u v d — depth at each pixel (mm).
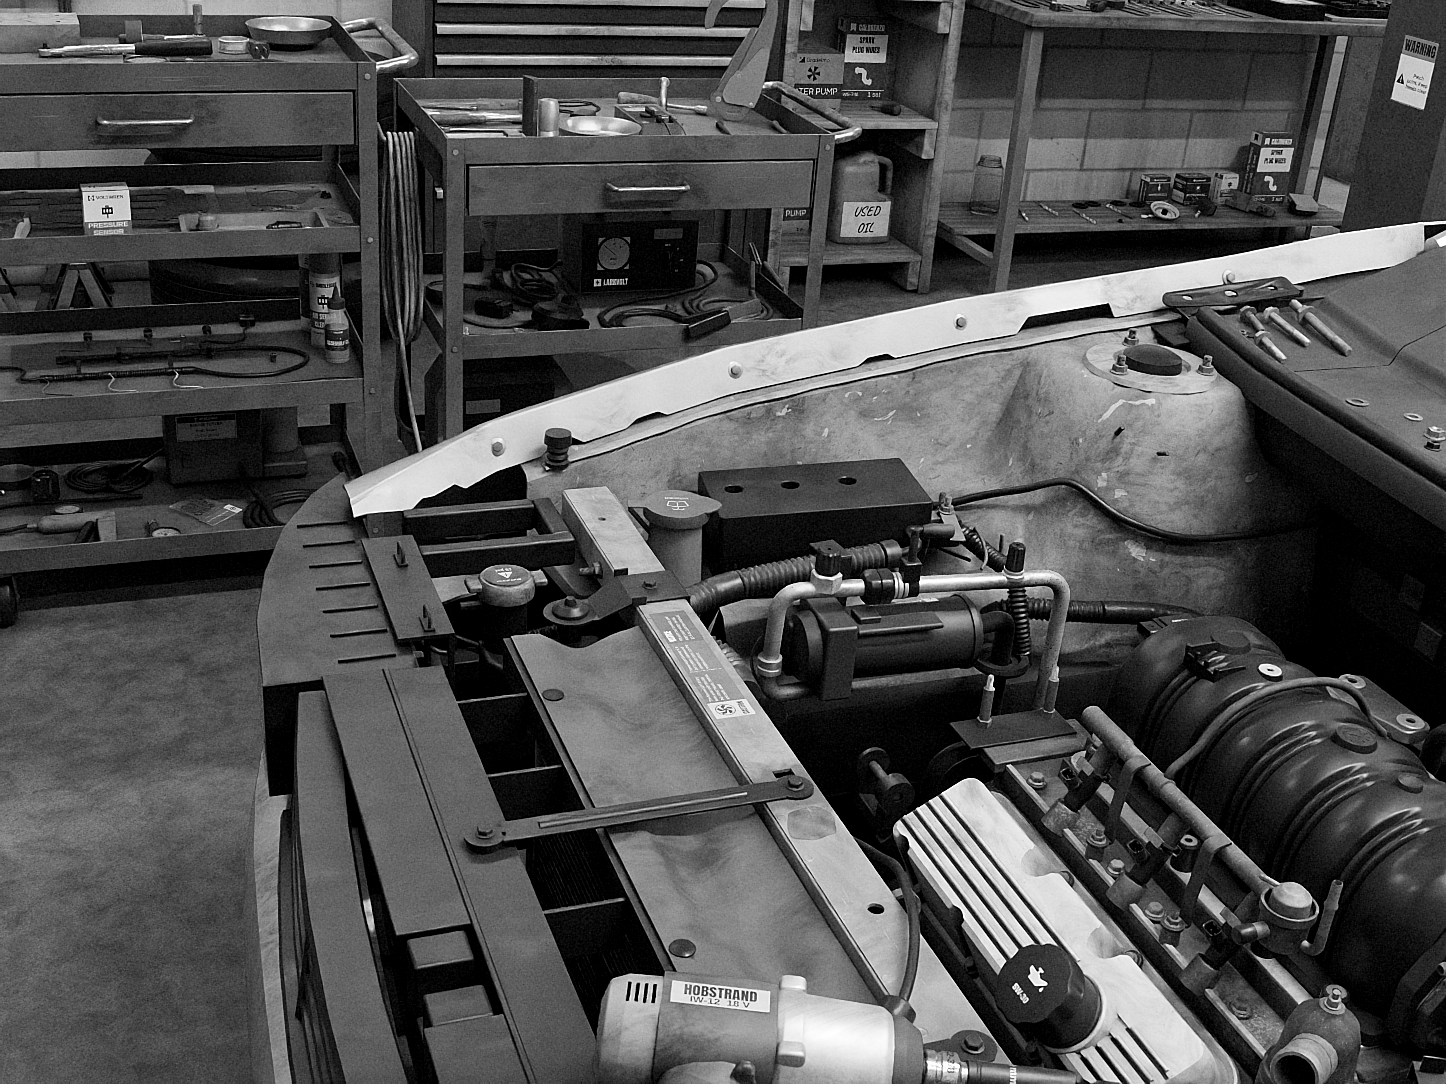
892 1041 928
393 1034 1024
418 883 1131
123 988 2095
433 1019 1016
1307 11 4764
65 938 2170
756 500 1769
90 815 2413
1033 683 1860
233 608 2995
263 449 3223
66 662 2786
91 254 2611
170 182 3038
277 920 1321
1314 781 1286
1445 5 2845
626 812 1213
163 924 2212
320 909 1122
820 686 1650
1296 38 5591
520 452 1763
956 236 5001
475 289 3237
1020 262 5415
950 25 4668
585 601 1545
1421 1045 1167
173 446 3082
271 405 2825
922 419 1952
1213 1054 1235
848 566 1704
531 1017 1027
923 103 4926
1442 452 1678
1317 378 1857
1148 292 2045
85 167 2973
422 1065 1066
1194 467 1876
